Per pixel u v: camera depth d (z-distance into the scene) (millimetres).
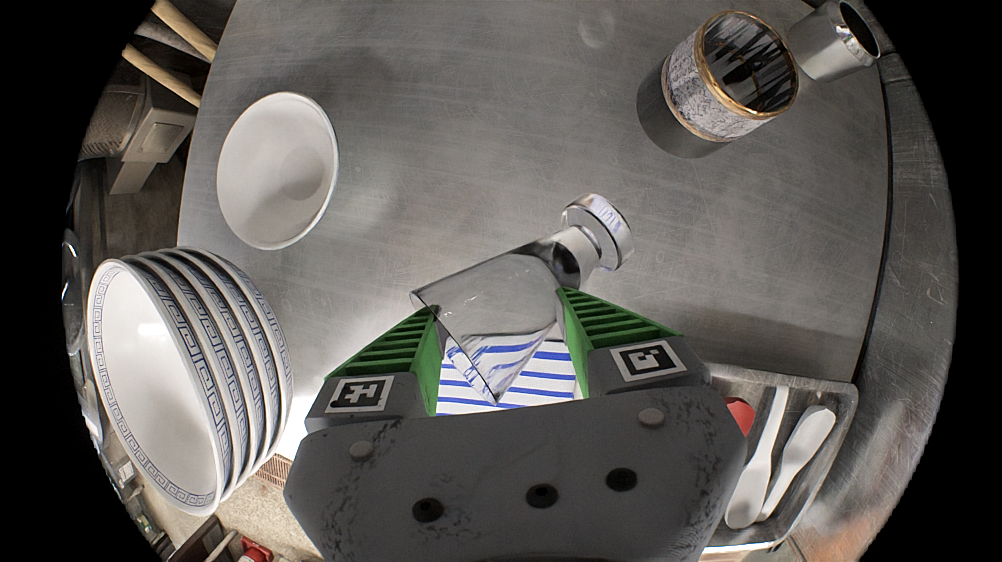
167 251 256
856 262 322
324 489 78
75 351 468
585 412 95
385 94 338
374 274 360
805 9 287
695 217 333
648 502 67
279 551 1419
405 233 353
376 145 345
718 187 328
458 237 350
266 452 272
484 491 75
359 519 69
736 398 317
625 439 84
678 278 341
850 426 321
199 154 359
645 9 310
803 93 305
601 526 63
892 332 286
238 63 342
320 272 364
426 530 66
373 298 363
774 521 347
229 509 1413
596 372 120
